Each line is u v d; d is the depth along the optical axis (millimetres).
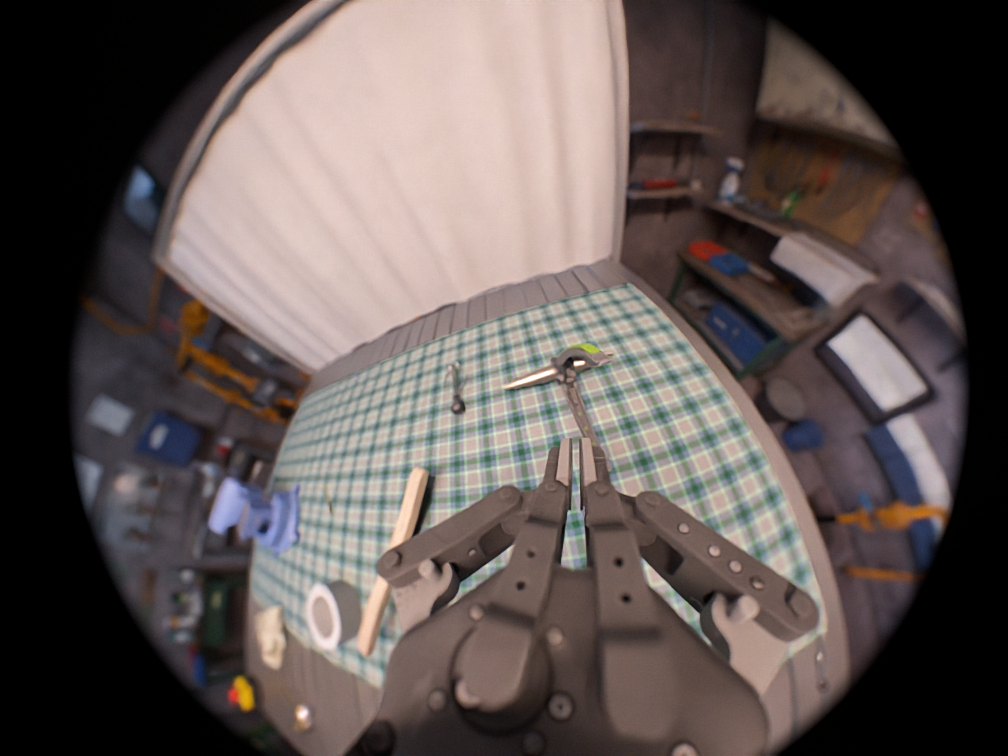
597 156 297
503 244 477
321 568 240
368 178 274
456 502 272
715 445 213
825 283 300
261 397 1008
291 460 437
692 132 379
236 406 1119
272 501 300
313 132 153
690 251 931
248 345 842
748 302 661
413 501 240
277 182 193
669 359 305
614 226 440
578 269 537
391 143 227
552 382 345
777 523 130
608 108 209
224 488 212
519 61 140
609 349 351
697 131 348
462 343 473
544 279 547
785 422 748
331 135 174
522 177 338
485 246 482
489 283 587
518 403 340
